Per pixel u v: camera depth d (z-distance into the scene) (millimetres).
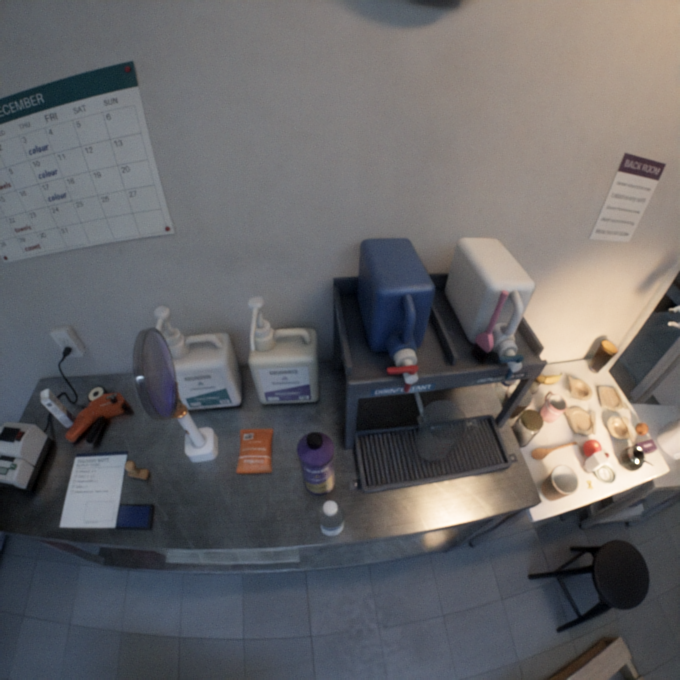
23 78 445
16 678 854
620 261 1008
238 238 821
